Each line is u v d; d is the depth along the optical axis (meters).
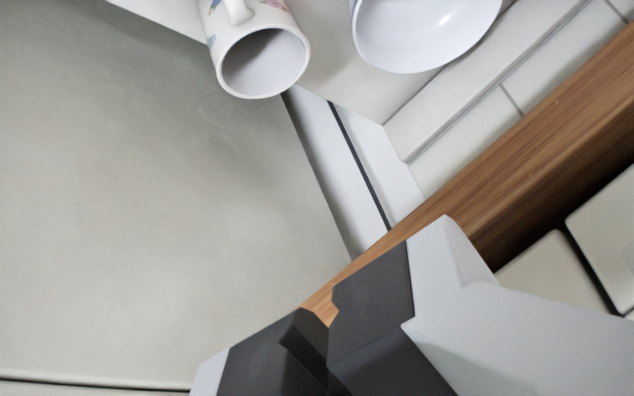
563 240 0.257
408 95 0.774
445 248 0.060
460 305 0.051
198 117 0.708
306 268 0.665
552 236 0.259
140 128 0.621
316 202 0.768
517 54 0.686
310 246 0.698
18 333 0.388
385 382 0.058
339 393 0.071
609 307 0.242
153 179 0.586
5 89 0.519
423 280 0.058
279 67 0.572
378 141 0.823
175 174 0.614
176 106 0.692
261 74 0.575
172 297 0.508
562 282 0.252
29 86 0.543
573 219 0.254
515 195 0.261
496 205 0.266
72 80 0.593
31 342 0.391
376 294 0.062
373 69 0.720
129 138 0.599
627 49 0.237
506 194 0.263
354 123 0.859
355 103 0.755
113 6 0.734
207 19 0.539
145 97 0.661
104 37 0.678
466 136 0.726
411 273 0.061
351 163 0.847
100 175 0.539
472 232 0.273
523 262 0.266
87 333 0.428
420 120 0.761
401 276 0.062
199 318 0.514
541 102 0.261
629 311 0.232
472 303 0.050
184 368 0.469
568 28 0.660
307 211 0.740
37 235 0.450
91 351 0.420
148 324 0.472
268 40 0.592
